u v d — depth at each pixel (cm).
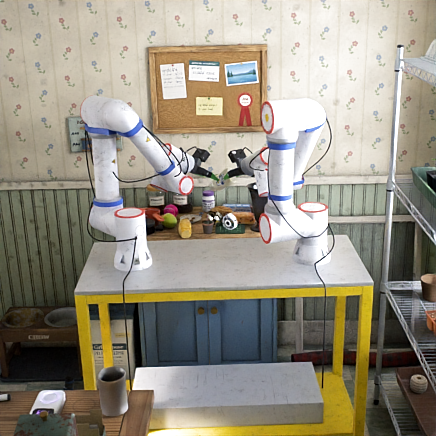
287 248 270.0
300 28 301.6
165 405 265.9
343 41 303.4
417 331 340.4
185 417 266.0
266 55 304.3
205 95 311.5
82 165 324.5
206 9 299.2
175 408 264.4
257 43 304.1
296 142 250.8
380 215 330.8
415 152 320.6
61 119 316.9
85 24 302.0
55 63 308.0
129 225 247.7
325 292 235.3
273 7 298.7
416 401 279.1
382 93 311.2
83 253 339.5
